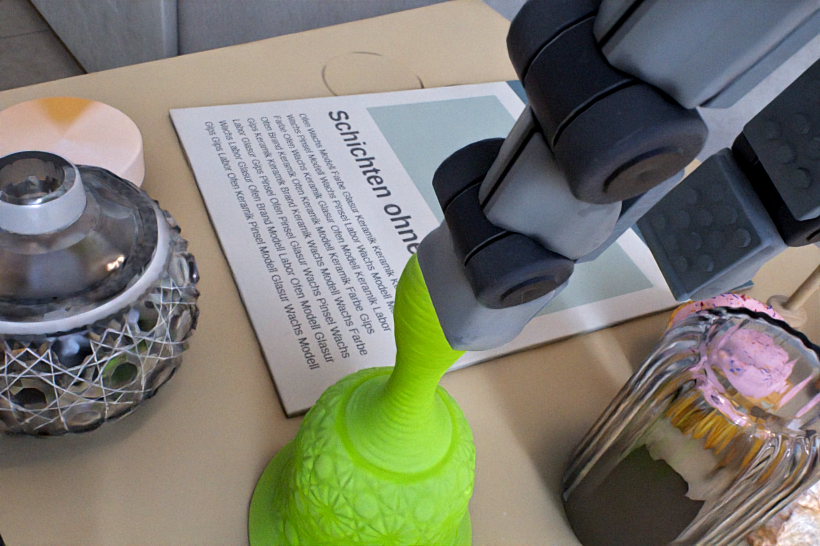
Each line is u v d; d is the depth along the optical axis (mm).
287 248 357
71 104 358
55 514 254
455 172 90
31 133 337
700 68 58
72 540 249
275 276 343
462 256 90
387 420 210
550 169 74
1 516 250
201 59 457
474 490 293
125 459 272
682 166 69
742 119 509
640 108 62
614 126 62
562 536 287
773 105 105
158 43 1184
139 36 1308
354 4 797
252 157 398
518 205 80
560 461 311
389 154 426
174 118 407
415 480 213
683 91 60
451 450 222
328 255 359
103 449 273
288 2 896
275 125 422
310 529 228
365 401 219
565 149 66
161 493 266
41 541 247
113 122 355
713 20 56
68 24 1600
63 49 1670
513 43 71
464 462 225
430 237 108
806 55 463
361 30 524
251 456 283
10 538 245
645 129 61
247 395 301
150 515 260
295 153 408
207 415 291
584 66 64
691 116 62
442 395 235
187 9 1119
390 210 392
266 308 329
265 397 302
